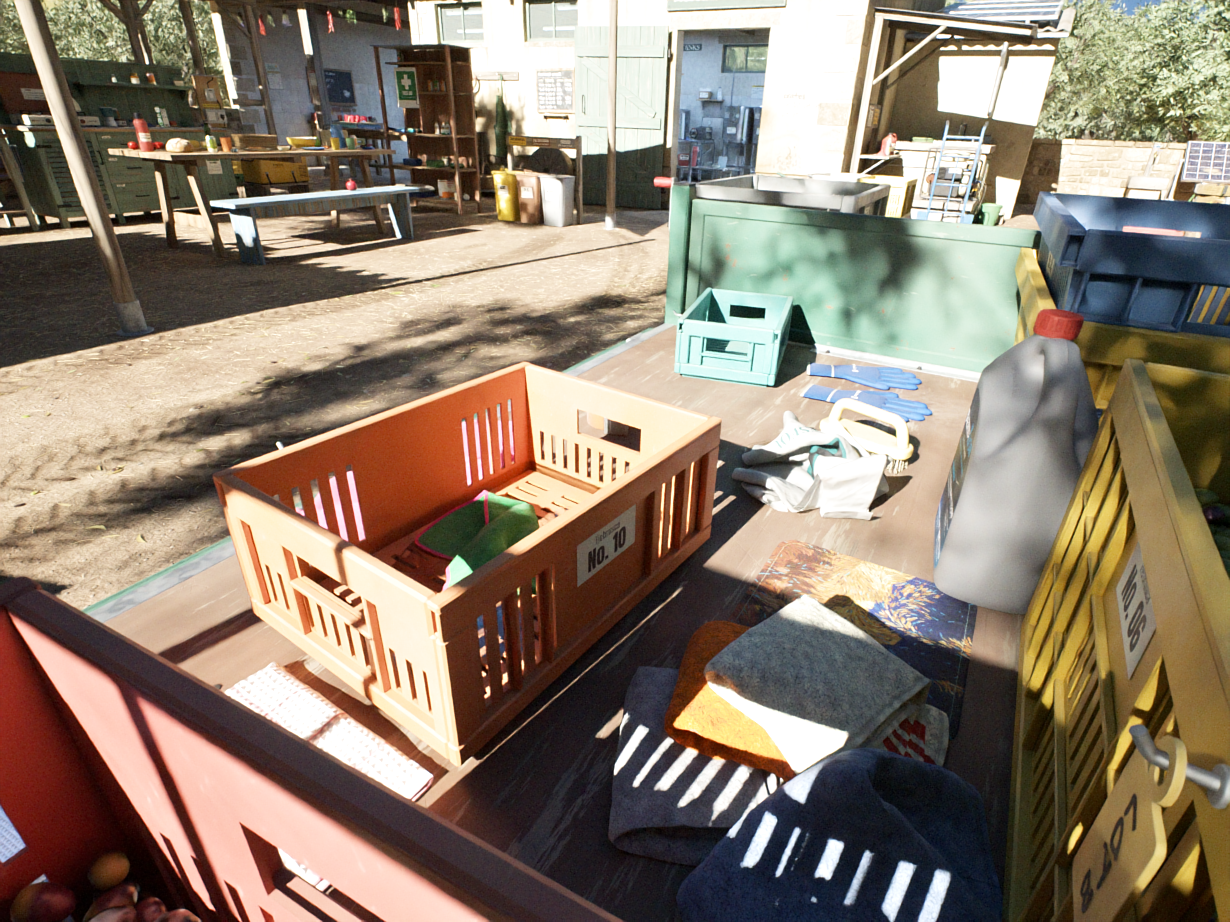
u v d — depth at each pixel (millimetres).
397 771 505
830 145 7722
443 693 474
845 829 415
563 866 454
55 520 1892
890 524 862
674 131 8617
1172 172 10622
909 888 408
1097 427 647
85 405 2612
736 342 1505
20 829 259
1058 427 603
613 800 481
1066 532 596
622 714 572
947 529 705
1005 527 654
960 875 444
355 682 565
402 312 3980
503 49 9254
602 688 597
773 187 4751
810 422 1151
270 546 588
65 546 1784
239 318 3754
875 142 8502
